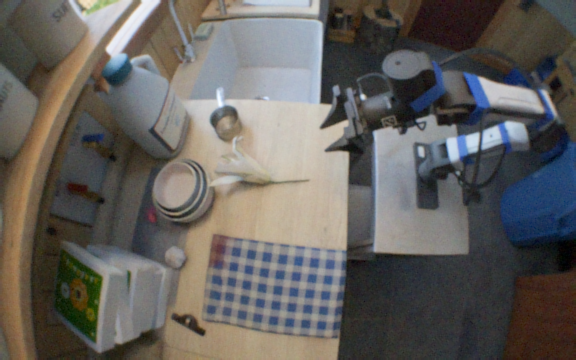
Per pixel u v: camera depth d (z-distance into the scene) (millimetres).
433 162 499
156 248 525
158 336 460
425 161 579
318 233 548
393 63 276
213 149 607
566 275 824
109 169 515
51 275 314
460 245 565
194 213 495
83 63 197
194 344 461
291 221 556
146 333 460
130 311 338
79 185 364
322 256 527
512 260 1417
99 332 253
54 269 327
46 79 197
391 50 1963
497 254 1437
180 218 535
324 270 517
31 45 142
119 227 539
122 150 562
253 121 633
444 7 1596
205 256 527
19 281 117
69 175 384
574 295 690
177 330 469
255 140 616
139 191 570
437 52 2058
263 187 579
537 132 292
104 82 427
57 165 335
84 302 266
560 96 1490
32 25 117
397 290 1383
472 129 1764
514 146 353
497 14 1386
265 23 917
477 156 288
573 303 673
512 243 1462
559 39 1142
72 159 389
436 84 270
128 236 533
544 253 1418
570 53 1132
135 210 554
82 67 197
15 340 89
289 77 1163
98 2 2444
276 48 1060
